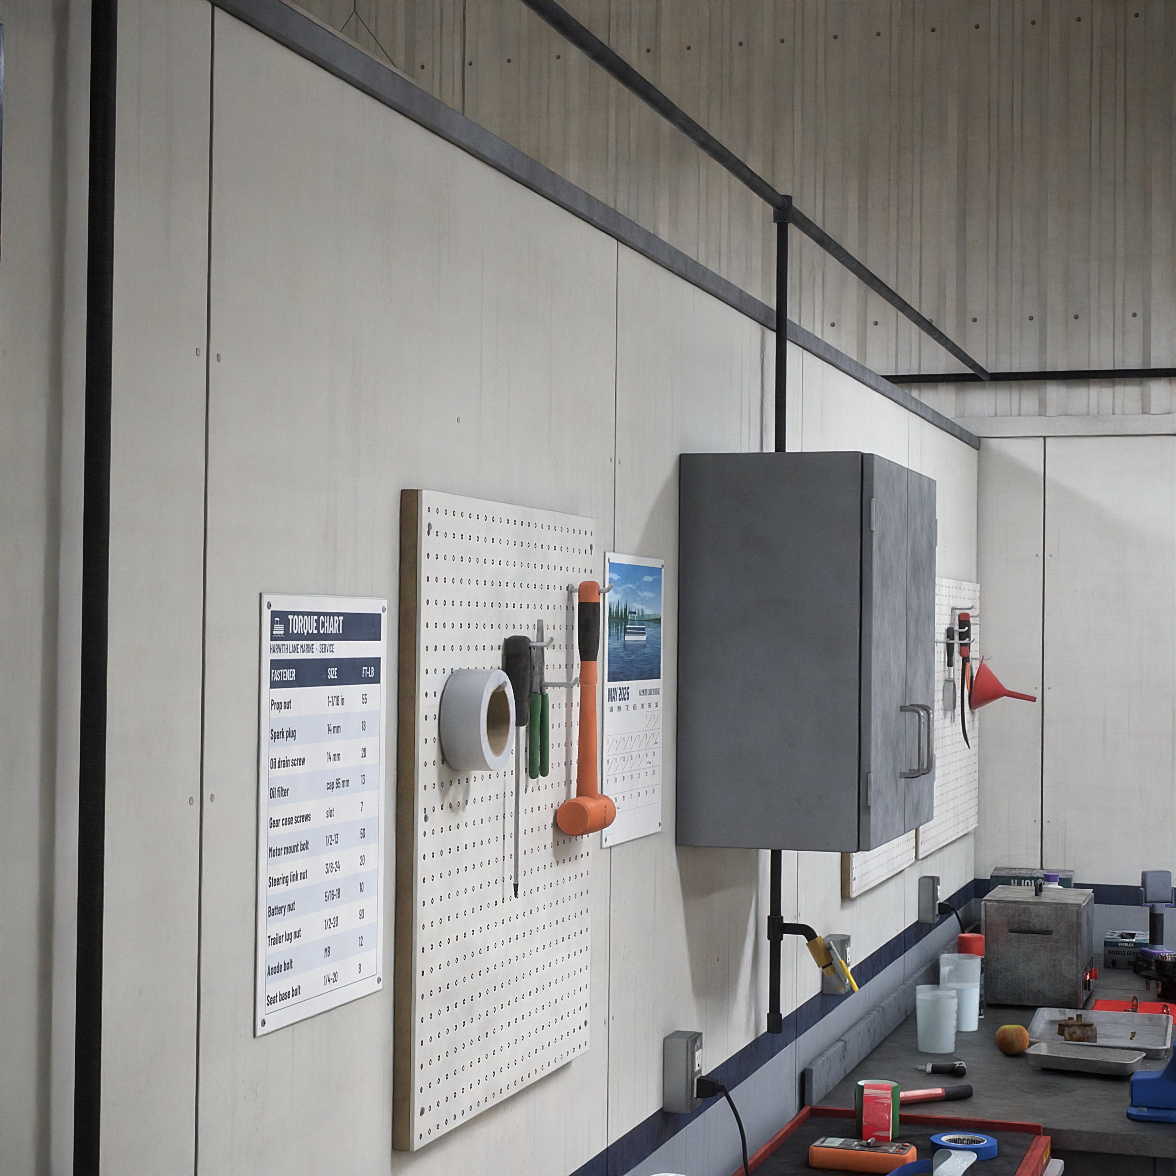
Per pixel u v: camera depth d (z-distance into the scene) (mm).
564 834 2877
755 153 6933
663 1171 3429
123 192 1844
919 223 6788
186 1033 1956
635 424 3263
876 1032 5000
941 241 6764
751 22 6958
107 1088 1827
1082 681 6604
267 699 2098
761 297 6918
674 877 3480
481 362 2650
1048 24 6664
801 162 6909
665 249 3383
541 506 2862
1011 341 6696
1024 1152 3948
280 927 2127
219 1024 2016
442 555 2463
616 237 3154
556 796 2845
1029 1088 4570
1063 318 6646
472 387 2621
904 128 6815
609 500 3143
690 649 3480
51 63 1737
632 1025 3265
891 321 6808
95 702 1735
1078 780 6601
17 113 1691
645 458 3314
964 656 6156
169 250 1919
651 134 7065
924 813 3875
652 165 7062
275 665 2114
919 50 6799
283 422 2136
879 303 6827
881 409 5171
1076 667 6610
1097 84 6631
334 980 2247
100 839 1738
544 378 2870
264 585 2098
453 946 2501
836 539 3412
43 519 1729
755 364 3977
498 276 2704
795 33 6920
